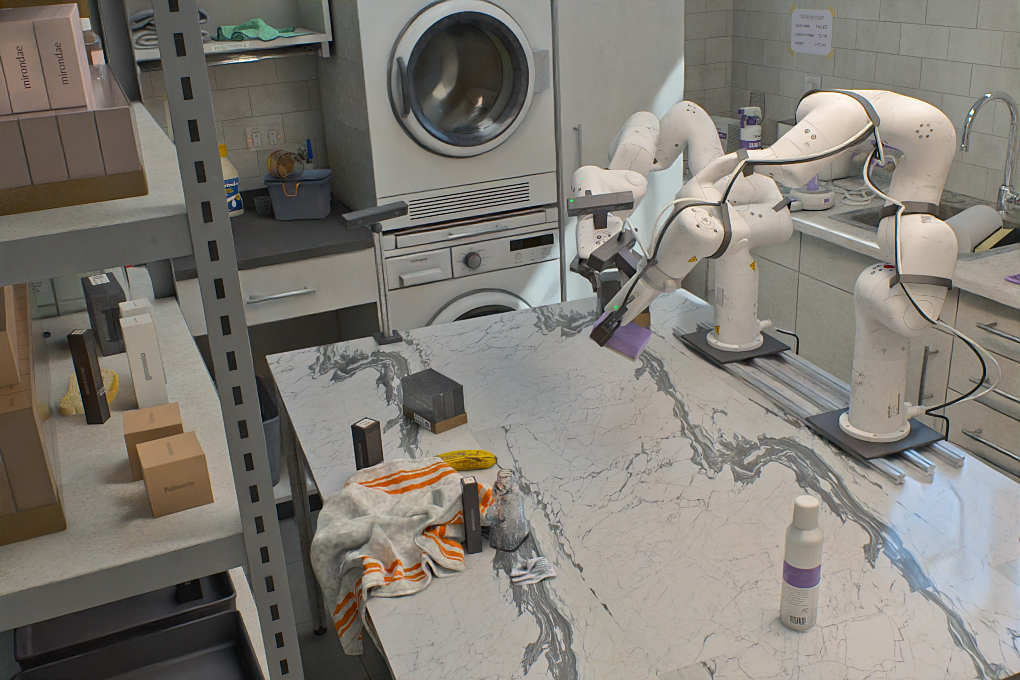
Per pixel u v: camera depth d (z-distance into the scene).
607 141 3.211
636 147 2.128
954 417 2.565
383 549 1.557
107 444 1.262
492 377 2.226
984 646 1.327
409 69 2.826
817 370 2.122
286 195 3.142
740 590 1.471
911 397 2.694
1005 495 1.668
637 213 3.348
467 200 3.084
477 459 1.829
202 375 1.453
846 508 1.659
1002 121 2.906
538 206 3.235
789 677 1.295
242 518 1.050
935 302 1.651
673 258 1.621
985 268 2.450
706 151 2.248
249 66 3.265
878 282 1.717
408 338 2.468
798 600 1.361
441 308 3.175
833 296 2.904
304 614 2.767
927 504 1.656
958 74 3.016
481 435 1.971
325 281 2.978
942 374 2.575
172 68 0.879
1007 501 1.650
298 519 2.539
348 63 2.951
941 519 1.613
